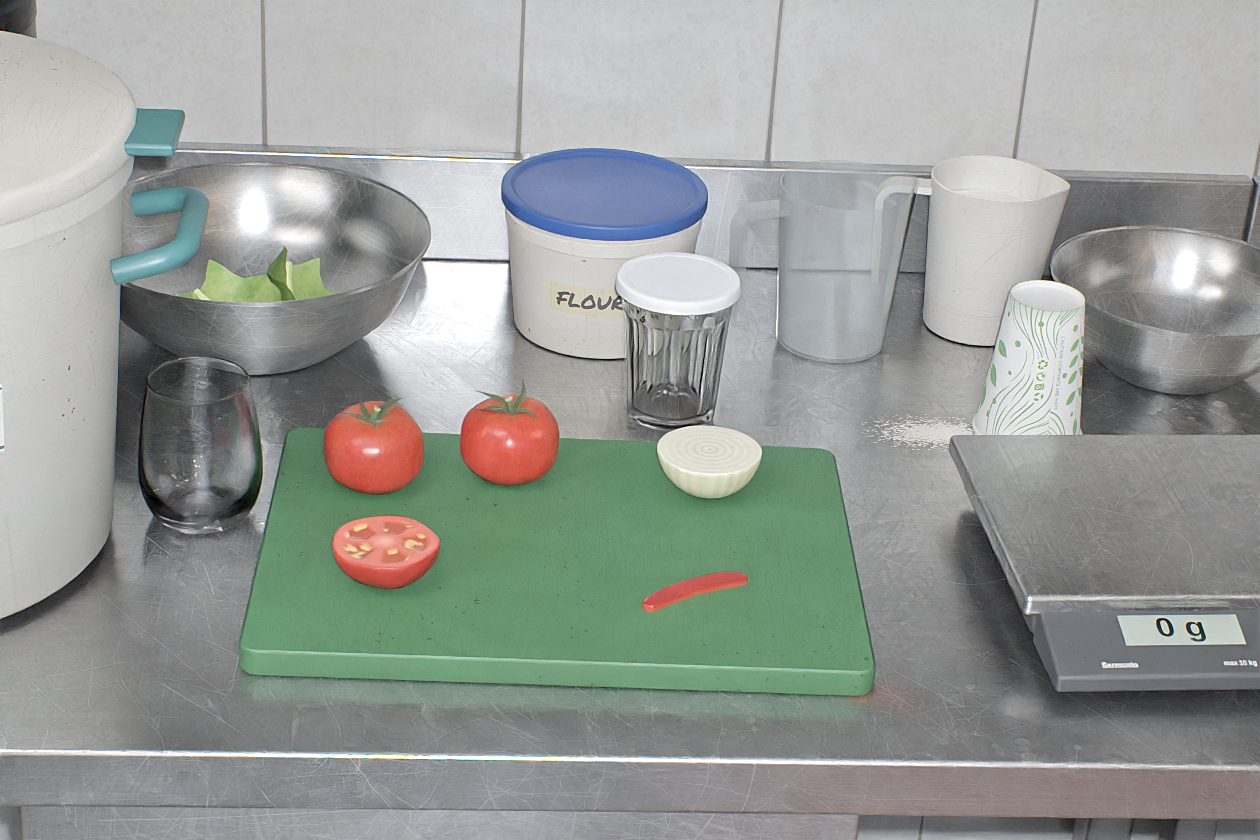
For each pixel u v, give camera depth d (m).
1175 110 1.961
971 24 1.917
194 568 1.528
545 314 1.813
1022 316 1.689
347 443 1.559
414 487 1.598
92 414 1.453
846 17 1.908
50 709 1.385
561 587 1.498
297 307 1.682
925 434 1.743
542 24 1.897
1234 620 1.481
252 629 1.437
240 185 1.892
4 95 1.404
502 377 1.786
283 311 1.680
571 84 1.921
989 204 1.814
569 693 1.428
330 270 1.880
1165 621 1.476
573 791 1.383
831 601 1.501
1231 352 1.760
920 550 1.598
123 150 1.390
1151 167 1.983
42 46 1.507
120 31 1.881
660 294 1.676
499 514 1.573
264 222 1.898
